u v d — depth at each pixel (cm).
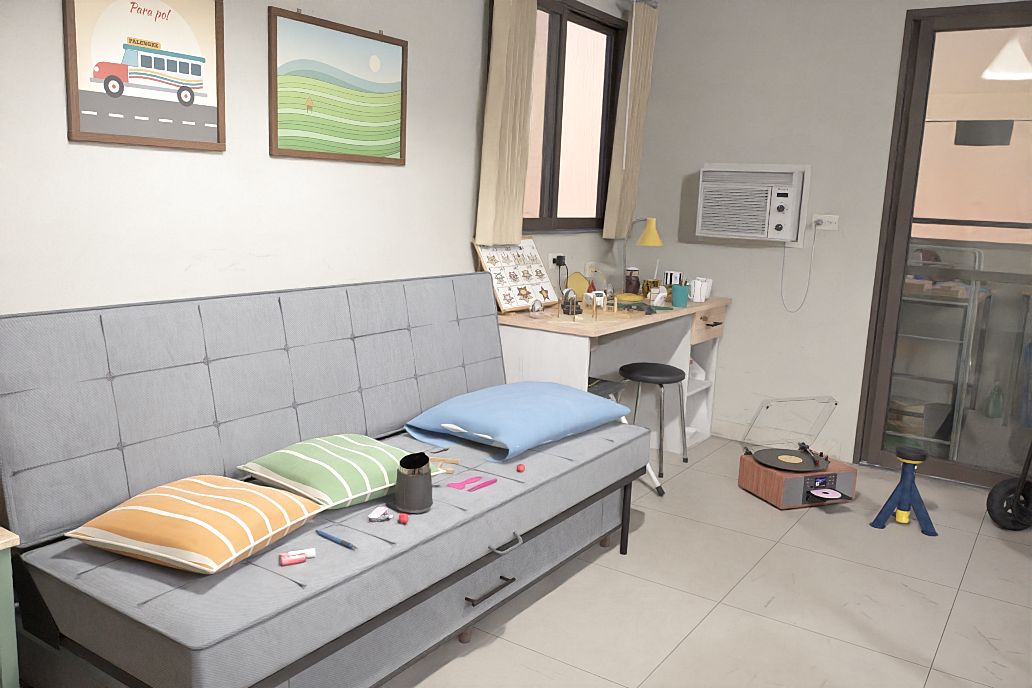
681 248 449.8
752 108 419.9
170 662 150.8
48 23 197.7
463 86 327.5
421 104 308.9
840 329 409.6
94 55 206.8
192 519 171.3
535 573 252.3
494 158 332.8
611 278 452.8
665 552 300.2
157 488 187.8
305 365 246.1
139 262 225.0
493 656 228.3
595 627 245.9
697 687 217.9
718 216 426.2
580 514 271.6
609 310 356.5
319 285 279.4
